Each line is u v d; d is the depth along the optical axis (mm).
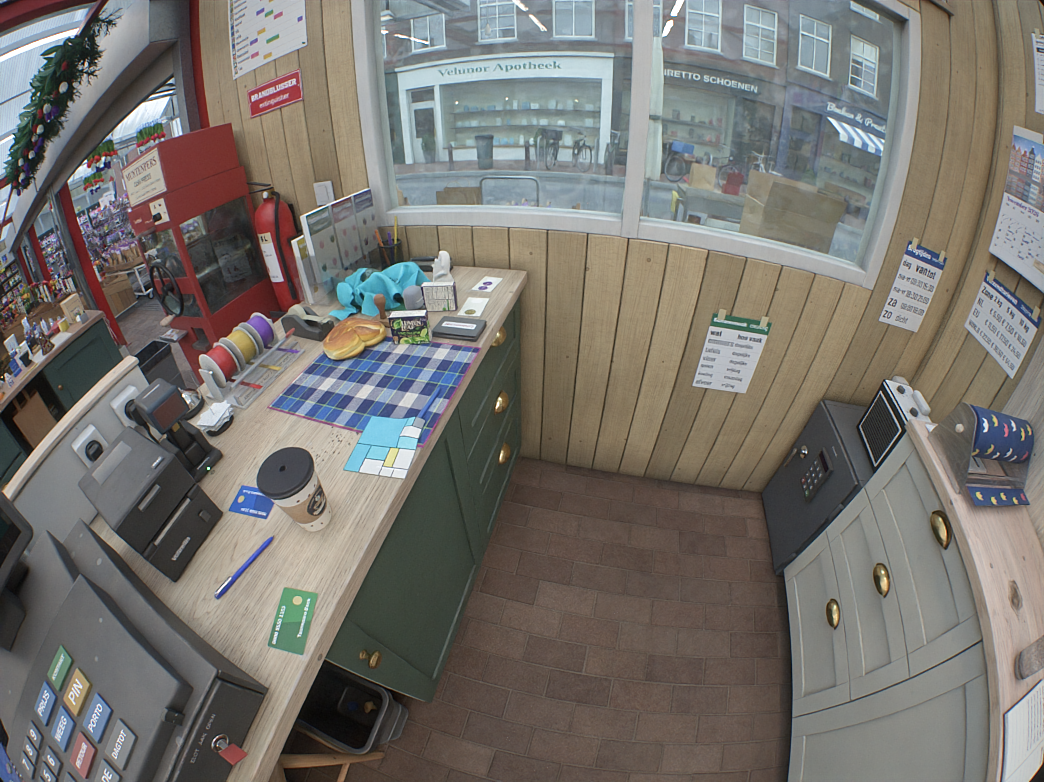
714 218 3046
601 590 1242
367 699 910
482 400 1011
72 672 121
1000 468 433
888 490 676
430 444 631
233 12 695
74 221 1825
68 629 151
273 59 837
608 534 1425
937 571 418
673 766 715
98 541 300
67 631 149
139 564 372
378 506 507
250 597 377
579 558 1349
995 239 457
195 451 519
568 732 852
